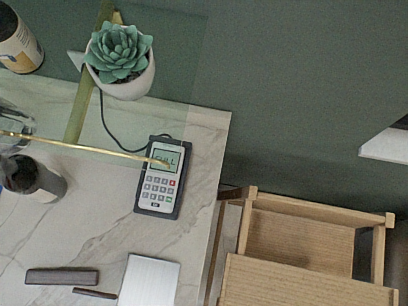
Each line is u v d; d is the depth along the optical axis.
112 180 0.981
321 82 0.733
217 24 0.620
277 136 1.054
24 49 0.522
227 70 0.755
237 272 1.082
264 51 0.668
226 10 0.583
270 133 1.042
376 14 0.537
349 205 1.706
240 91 0.832
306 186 1.530
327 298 1.067
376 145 1.006
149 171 0.940
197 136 1.011
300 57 0.666
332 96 0.778
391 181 1.250
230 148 1.242
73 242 0.944
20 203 0.967
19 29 0.499
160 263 0.929
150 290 0.915
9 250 0.940
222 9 0.583
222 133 1.013
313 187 1.524
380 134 1.014
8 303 0.912
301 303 1.064
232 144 1.198
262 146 1.160
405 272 1.363
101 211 0.962
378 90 0.725
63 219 0.957
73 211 0.962
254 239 1.307
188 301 0.911
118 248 0.940
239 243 1.115
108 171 0.987
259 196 1.094
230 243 1.842
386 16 0.538
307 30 0.593
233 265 1.086
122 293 0.913
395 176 1.193
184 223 0.955
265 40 0.637
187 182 0.980
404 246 1.397
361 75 0.686
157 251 0.938
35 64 0.556
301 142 1.063
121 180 0.981
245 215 1.134
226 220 1.868
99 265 0.931
